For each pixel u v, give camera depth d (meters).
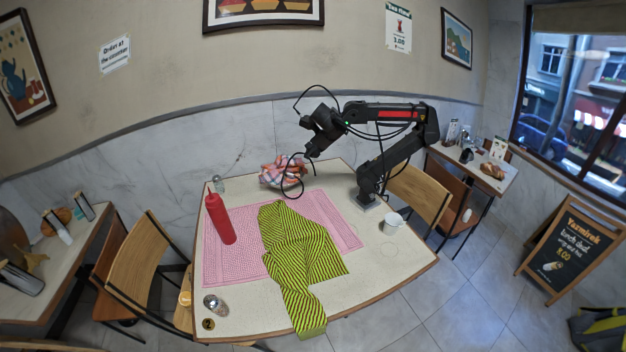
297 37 0.662
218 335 0.267
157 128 0.623
